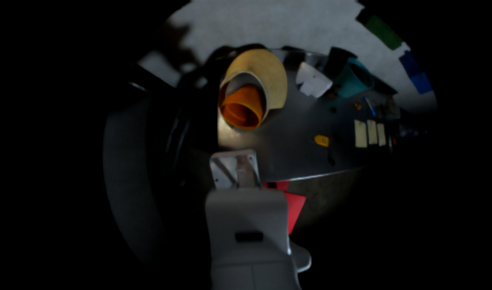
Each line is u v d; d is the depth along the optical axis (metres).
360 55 0.224
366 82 0.266
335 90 0.325
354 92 0.308
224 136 0.374
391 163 1.375
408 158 1.446
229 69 0.272
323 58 0.309
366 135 0.401
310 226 1.325
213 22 0.104
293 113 0.381
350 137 0.397
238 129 0.375
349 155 0.400
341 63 0.312
